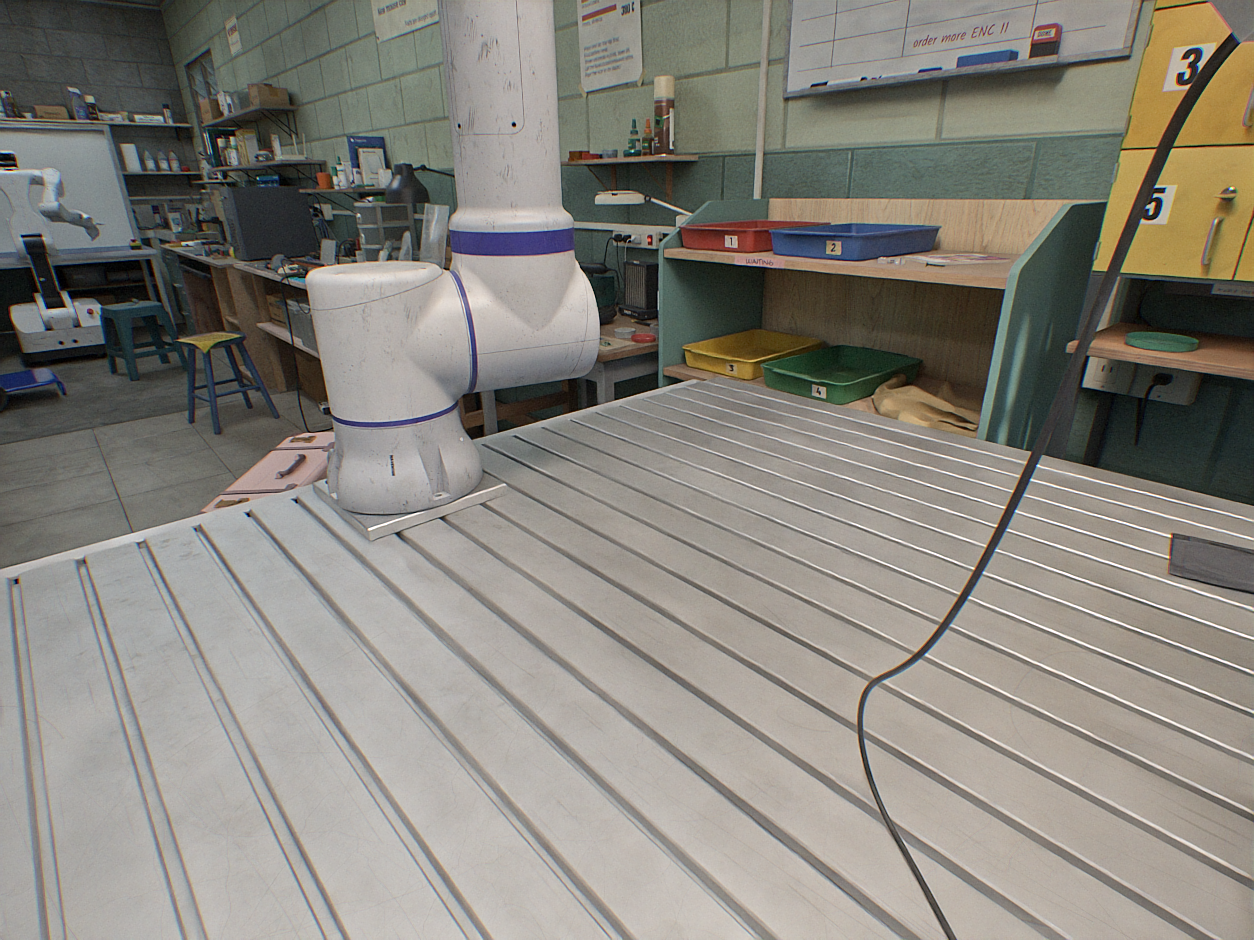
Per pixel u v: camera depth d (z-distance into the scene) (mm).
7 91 5540
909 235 1345
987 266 1173
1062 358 1258
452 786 477
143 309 4397
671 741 513
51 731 532
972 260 1209
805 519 846
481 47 736
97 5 5807
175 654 618
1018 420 1200
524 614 667
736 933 381
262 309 3932
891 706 543
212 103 4949
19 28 5550
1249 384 1152
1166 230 977
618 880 411
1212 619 643
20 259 4958
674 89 1854
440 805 463
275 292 4053
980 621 645
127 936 384
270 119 4280
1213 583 694
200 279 5104
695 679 576
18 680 590
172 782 484
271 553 787
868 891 402
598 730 524
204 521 866
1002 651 610
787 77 1631
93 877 418
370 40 3218
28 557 2294
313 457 1907
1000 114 1325
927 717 531
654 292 2034
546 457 1052
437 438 850
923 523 831
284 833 458
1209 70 200
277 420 3616
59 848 437
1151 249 996
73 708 555
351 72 3466
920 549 775
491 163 782
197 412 3768
